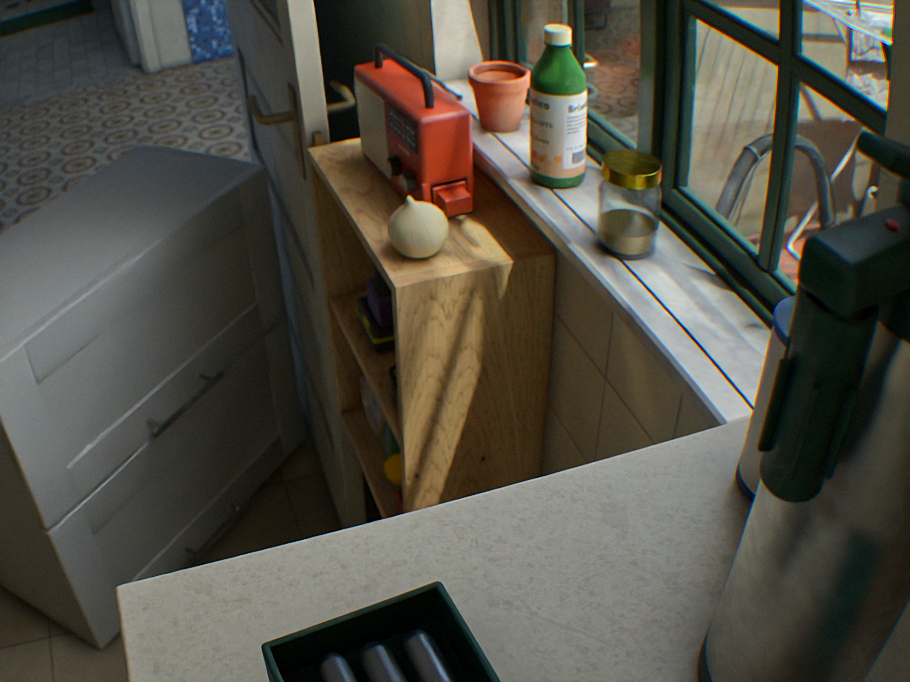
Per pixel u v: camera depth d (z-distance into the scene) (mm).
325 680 469
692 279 898
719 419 750
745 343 814
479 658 448
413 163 1147
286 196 1832
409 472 1293
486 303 1130
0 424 1545
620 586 507
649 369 940
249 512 2228
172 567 2095
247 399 2124
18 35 5682
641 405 979
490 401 1239
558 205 1031
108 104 4335
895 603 326
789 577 347
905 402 278
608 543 531
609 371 1041
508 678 476
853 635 339
